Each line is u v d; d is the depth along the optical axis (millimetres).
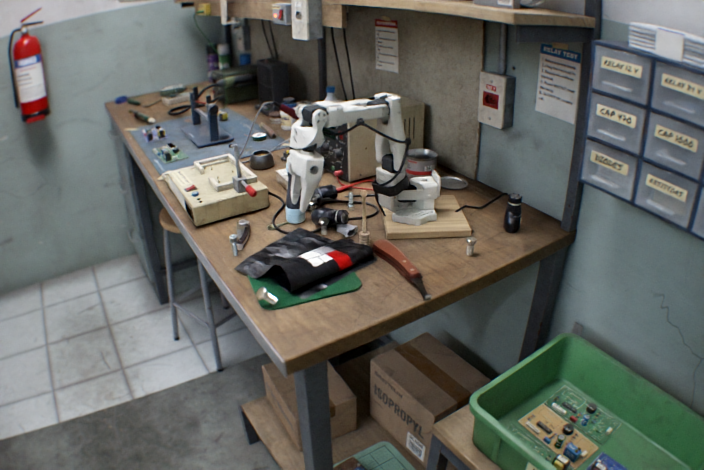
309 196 866
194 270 2332
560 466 755
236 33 2341
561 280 1080
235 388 1798
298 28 1150
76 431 1548
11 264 2277
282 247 953
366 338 768
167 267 1875
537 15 705
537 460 689
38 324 2087
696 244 754
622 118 685
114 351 1956
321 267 851
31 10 1878
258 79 1855
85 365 1867
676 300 815
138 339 2033
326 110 832
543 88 985
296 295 829
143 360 1917
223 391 1782
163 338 2045
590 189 952
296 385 783
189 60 2433
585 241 995
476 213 1081
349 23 1505
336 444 1345
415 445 1266
